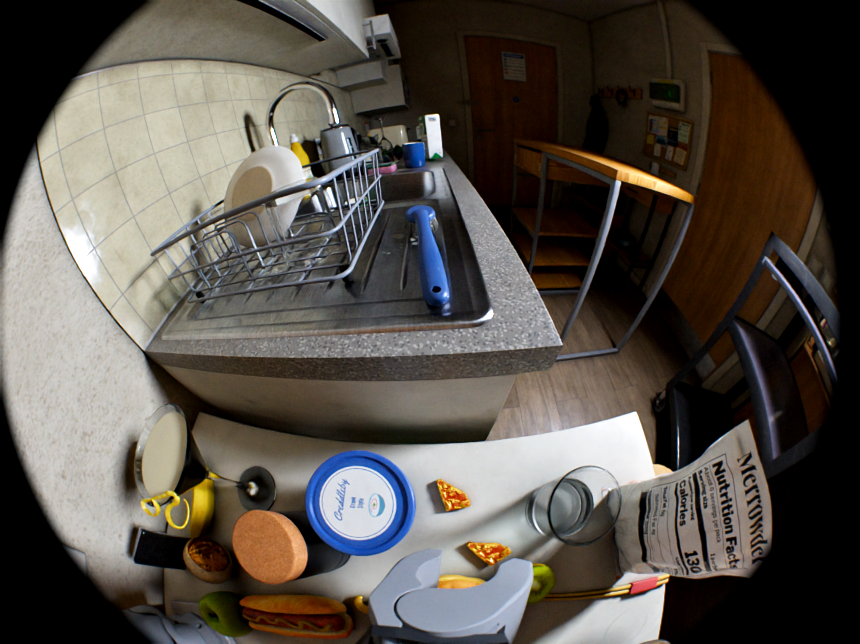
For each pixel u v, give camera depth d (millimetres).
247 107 389
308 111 717
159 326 267
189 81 165
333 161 729
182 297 324
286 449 286
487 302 208
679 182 758
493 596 63
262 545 108
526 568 92
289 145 648
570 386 1028
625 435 232
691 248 823
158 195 228
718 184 441
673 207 875
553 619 82
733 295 520
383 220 396
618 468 204
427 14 836
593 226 1682
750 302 391
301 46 332
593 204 1626
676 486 88
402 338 194
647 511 105
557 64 1045
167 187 244
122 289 184
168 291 290
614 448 226
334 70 845
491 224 332
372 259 294
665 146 735
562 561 142
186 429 141
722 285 602
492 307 208
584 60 920
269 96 458
